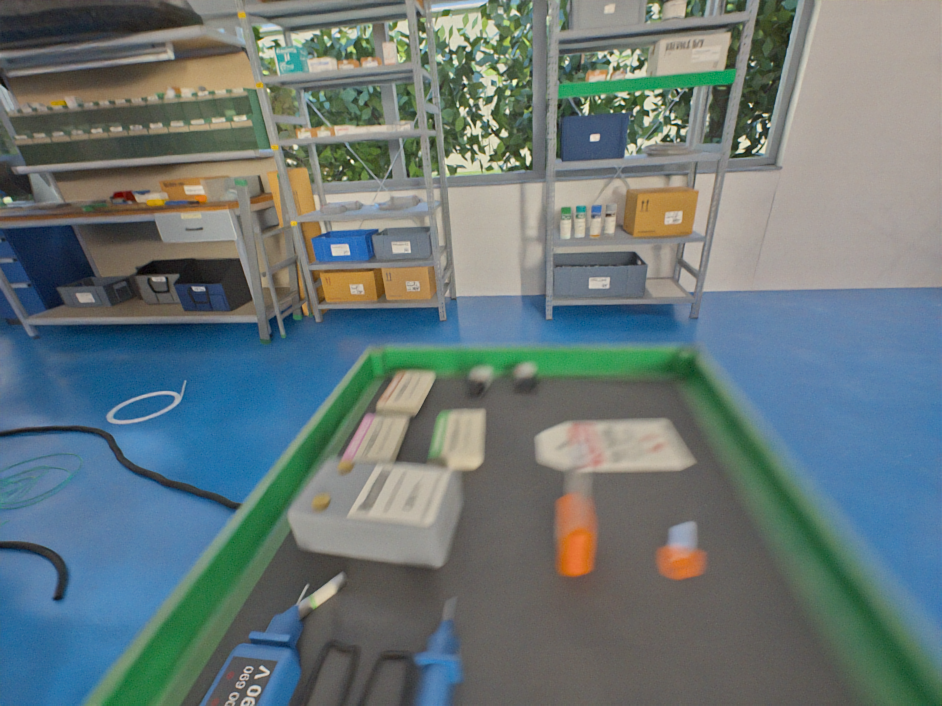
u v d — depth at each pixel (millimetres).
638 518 366
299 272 3148
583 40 2370
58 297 3501
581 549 309
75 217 2683
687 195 2534
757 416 1810
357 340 2812
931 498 1368
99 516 1526
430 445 474
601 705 248
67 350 2974
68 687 1025
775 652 267
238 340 2943
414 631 292
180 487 1610
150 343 2995
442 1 2702
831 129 2675
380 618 302
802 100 2626
